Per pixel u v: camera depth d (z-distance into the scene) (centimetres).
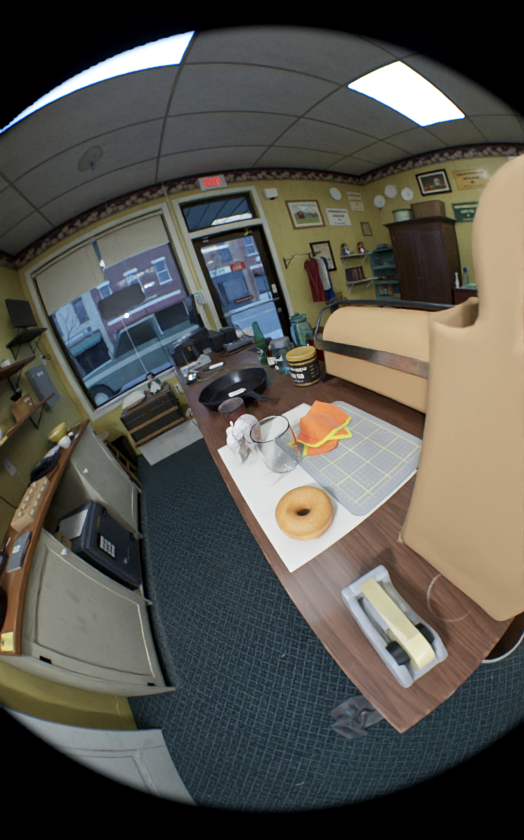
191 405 91.1
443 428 15.0
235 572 118.4
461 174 112.9
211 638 85.4
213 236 213.2
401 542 27.5
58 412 166.9
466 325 15.9
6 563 40.8
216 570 121.8
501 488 11.2
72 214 120.5
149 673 56.7
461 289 200.1
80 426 147.6
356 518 33.4
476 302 15.8
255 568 118.1
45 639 27.7
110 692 39.2
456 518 16.6
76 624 46.5
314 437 50.6
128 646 61.9
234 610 98.2
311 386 74.6
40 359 155.7
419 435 43.0
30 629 25.0
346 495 37.3
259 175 191.7
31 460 106.4
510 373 8.5
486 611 13.5
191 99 45.3
